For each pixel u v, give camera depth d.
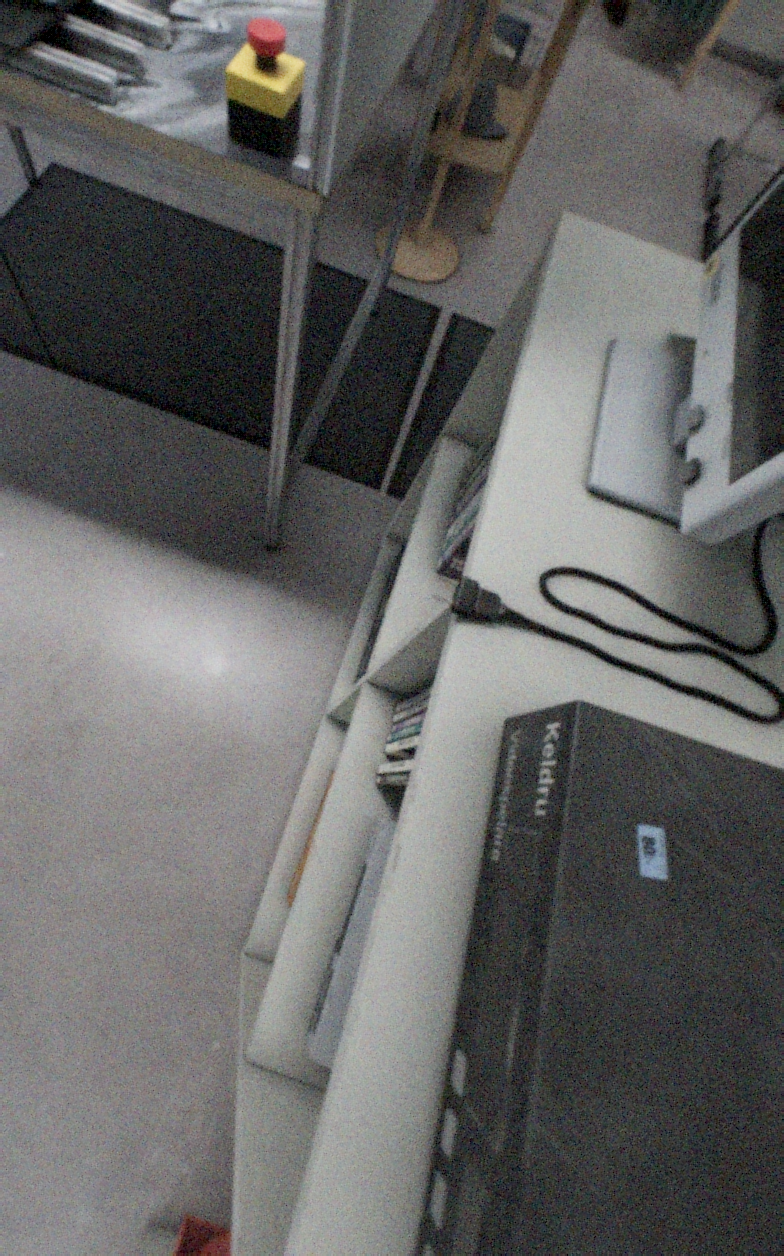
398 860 0.332
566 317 0.531
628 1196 0.211
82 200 1.692
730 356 0.393
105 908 1.035
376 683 0.761
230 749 1.172
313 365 1.584
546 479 0.455
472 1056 0.269
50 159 1.745
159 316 1.569
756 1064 0.234
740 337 0.388
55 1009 0.970
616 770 0.273
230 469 1.424
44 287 1.547
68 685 1.172
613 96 2.383
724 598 0.437
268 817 1.134
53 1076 0.937
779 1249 0.212
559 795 0.270
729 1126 0.224
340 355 1.330
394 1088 0.291
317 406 1.264
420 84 2.202
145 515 1.342
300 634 1.288
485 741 0.367
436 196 1.649
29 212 1.643
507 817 0.315
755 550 0.447
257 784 1.154
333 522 1.410
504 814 0.319
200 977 1.017
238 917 1.061
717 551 0.453
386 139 2.036
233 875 1.086
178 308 1.590
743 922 0.255
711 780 0.278
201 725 1.181
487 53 1.888
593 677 0.395
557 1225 0.205
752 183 2.288
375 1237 0.268
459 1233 0.233
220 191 0.573
